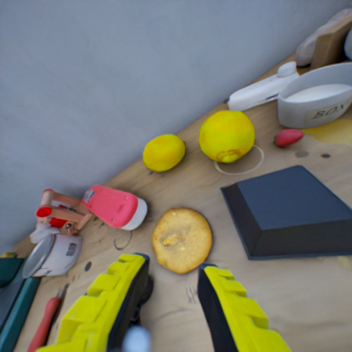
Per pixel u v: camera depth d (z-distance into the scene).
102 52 0.204
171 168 0.267
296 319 0.092
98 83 0.230
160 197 0.235
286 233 0.095
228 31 0.225
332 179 0.125
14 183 0.328
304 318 0.090
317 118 0.149
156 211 0.221
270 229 0.096
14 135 0.254
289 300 0.098
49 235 0.260
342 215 0.081
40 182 0.346
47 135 0.269
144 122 0.301
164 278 0.153
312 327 0.087
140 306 0.136
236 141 0.150
